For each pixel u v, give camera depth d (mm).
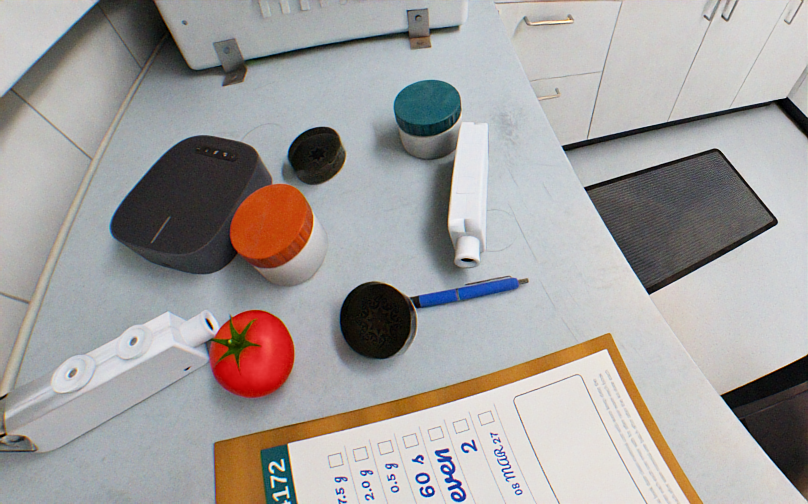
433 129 280
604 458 207
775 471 247
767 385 577
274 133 217
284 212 161
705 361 1143
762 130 2190
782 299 1444
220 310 119
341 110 275
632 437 225
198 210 124
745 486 231
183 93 164
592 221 344
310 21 263
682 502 203
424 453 153
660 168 1648
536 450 191
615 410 234
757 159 1986
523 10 850
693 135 1900
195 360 88
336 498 103
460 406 186
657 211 1481
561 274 295
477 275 259
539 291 276
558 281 290
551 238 313
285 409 117
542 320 261
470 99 369
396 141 292
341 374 156
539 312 265
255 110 213
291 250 156
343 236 214
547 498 171
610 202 1411
